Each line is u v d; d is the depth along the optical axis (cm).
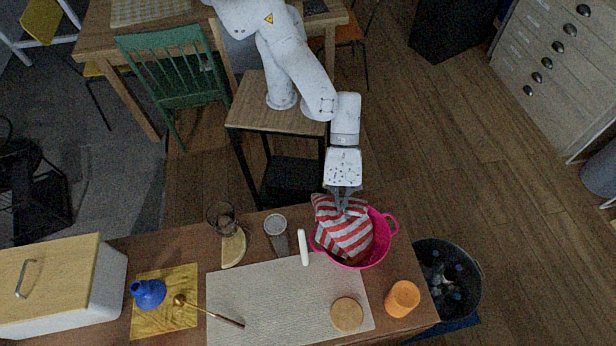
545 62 197.7
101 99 246.1
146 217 189.2
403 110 231.0
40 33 172.5
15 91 254.0
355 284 88.8
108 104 242.8
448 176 199.2
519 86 224.9
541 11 196.5
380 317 84.4
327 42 182.8
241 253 92.6
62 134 227.3
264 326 83.6
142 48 147.7
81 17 310.7
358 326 81.5
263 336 82.3
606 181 178.7
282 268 91.9
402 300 75.8
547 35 195.4
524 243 174.2
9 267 77.8
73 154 217.0
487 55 261.7
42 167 211.6
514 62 225.5
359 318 82.4
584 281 162.4
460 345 148.3
